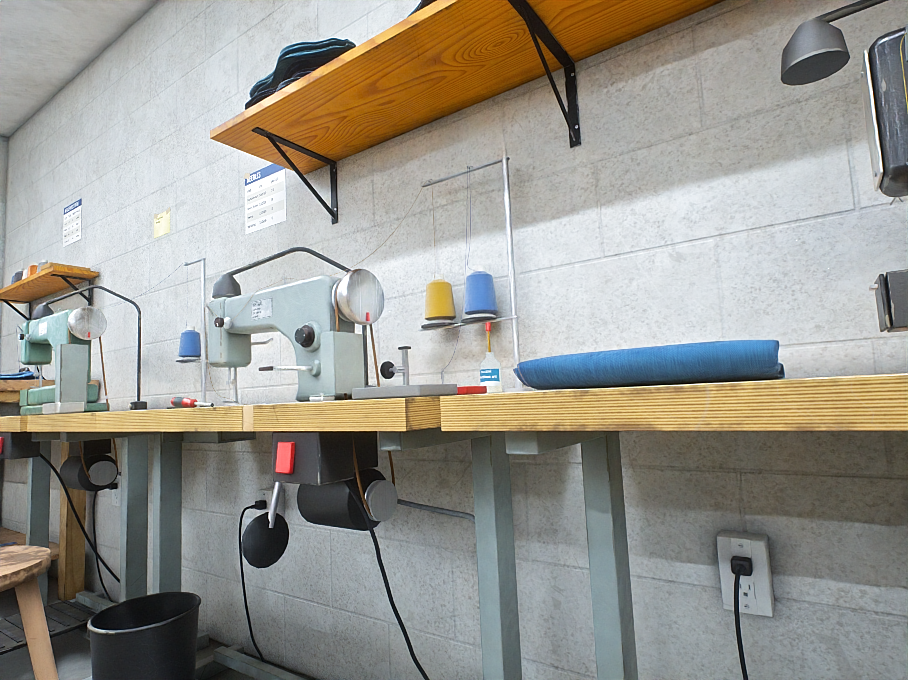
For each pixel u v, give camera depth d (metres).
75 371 1.600
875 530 0.791
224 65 1.877
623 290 1.026
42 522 1.973
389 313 1.368
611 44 1.054
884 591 0.782
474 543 1.186
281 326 1.037
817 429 0.386
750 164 0.912
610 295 1.040
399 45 1.026
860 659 0.793
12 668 1.602
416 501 1.286
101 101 2.458
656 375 0.533
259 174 1.722
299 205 1.599
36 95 2.795
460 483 1.216
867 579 0.794
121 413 1.005
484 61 1.089
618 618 0.723
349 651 1.385
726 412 0.421
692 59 0.976
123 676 1.111
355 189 1.465
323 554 1.460
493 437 0.860
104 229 2.367
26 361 1.815
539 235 1.135
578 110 1.097
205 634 1.684
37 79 2.662
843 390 0.379
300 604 1.502
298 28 1.647
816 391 0.388
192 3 2.029
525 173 1.162
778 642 0.853
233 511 1.707
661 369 0.526
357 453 1.009
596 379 0.570
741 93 0.926
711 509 0.918
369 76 1.120
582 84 1.097
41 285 2.467
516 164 1.177
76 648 1.717
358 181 1.459
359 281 0.945
